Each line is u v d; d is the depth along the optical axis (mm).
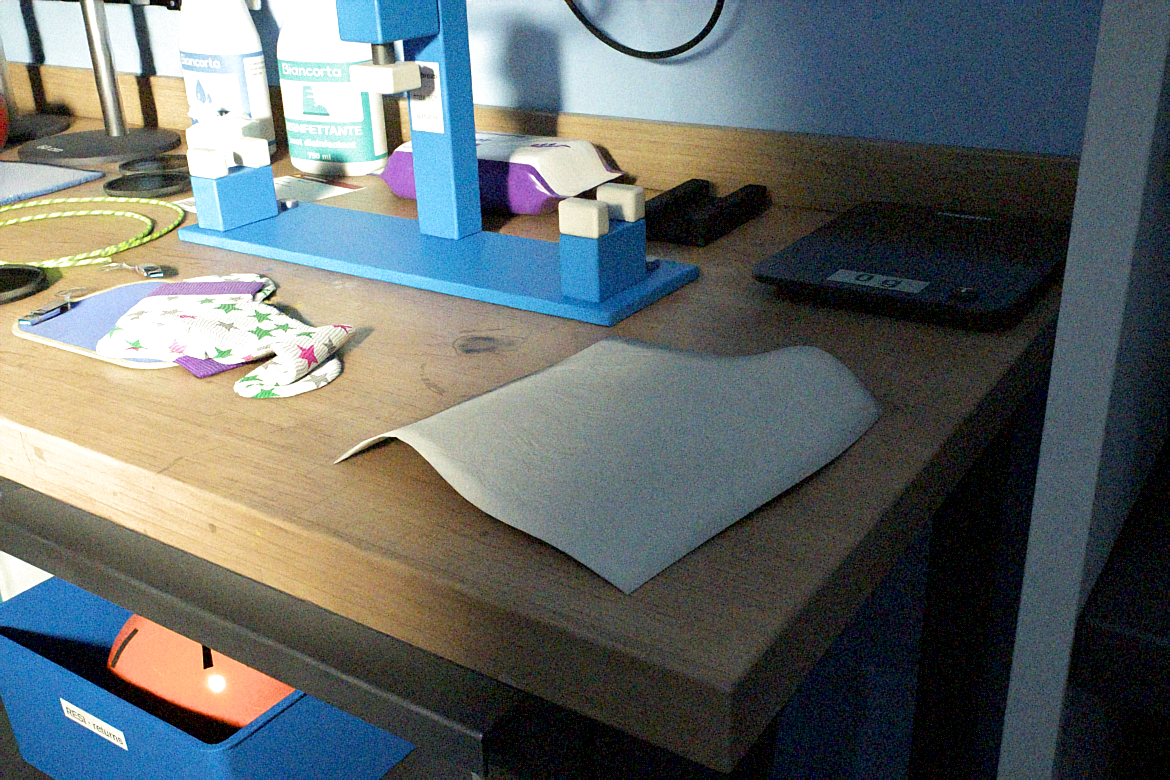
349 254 868
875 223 870
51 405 650
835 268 773
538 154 972
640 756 516
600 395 621
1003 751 582
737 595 456
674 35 1021
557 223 967
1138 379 552
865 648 1134
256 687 1298
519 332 733
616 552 480
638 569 471
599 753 531
